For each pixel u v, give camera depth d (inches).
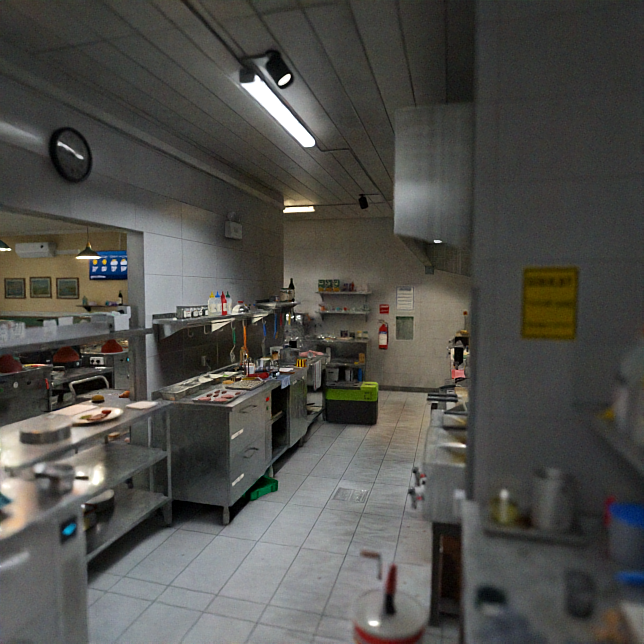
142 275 133.24
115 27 85.87
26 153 95.15
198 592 104.39
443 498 86.27
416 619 73.68
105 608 98.57
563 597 50.75
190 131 143.59
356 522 136.90
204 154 164.97
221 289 179.94
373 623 72.78
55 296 385.62
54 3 78.47
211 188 170.47
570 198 68.83
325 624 94.45
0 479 77.98
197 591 104.74
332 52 95.43
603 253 68.19
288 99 119.37
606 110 66.79
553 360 70.95
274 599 102.21
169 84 110.39
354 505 147.86
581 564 56.96
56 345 99.51
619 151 66.73
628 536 55.69
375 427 232.80
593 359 69.49
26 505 69.65
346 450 199.11
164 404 129.50
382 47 93.31
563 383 70.80
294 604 100.58
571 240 69.19
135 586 106.24
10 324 94.17
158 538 127.31
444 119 77.17
